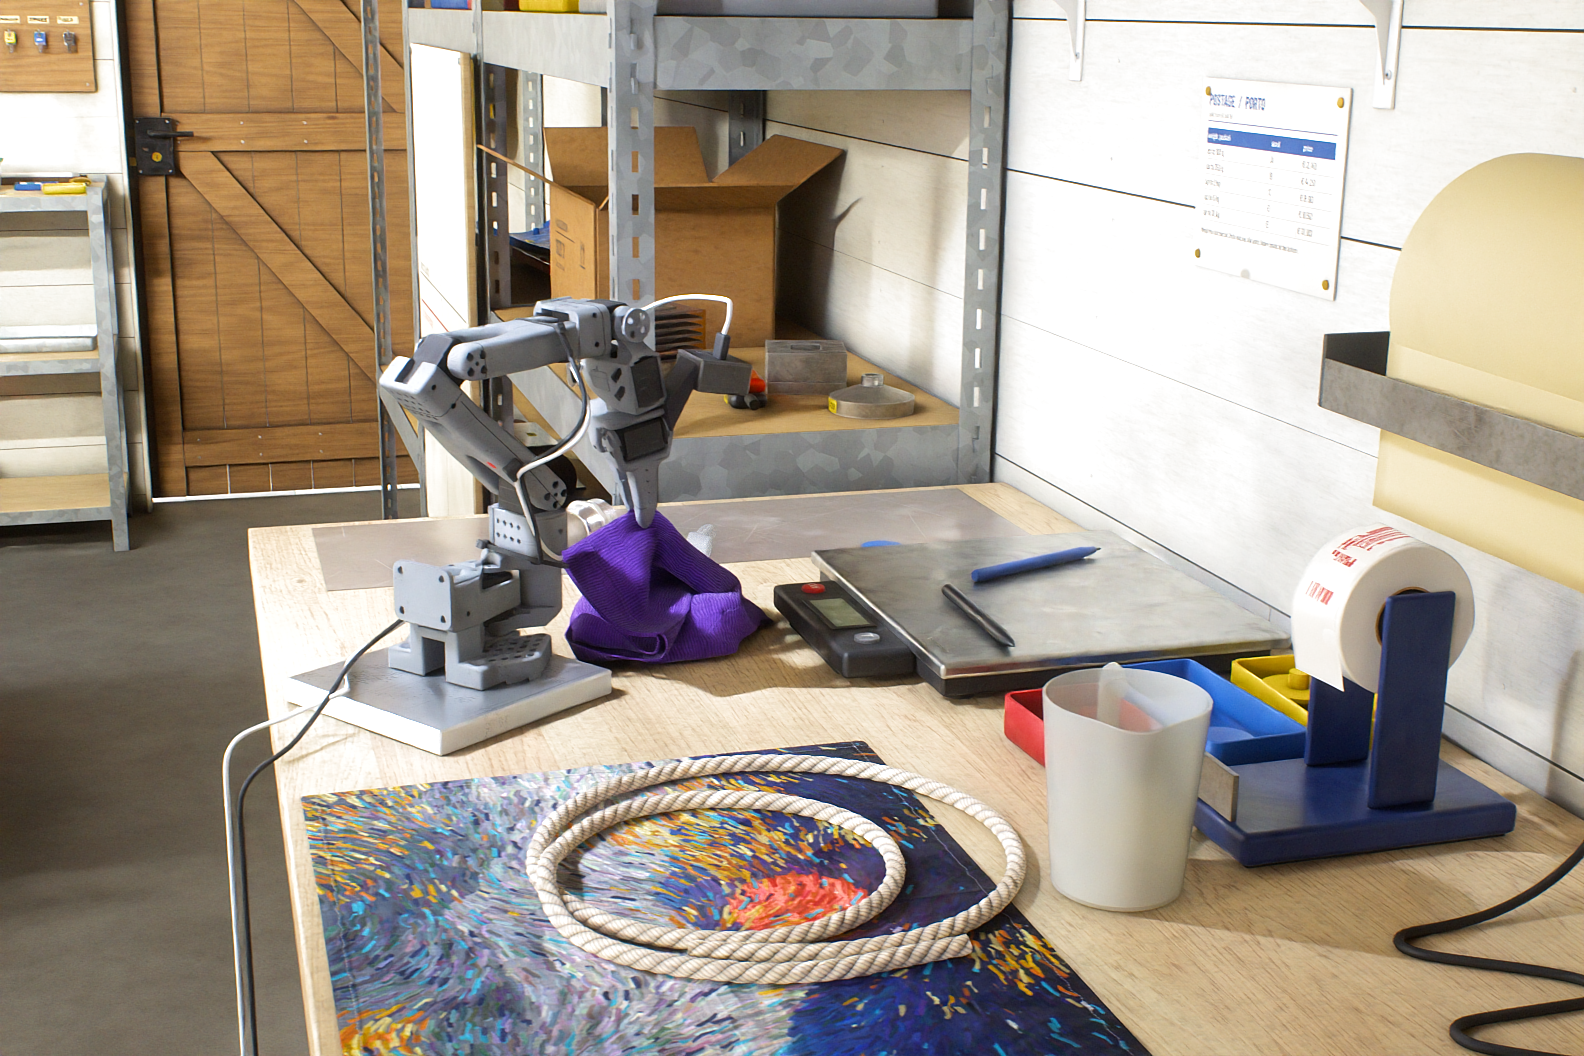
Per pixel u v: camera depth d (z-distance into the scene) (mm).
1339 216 1375
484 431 1298
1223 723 1306
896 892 1040
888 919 1023
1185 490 1624
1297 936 1012
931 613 1432
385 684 1316
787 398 2110
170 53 5173
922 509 1864
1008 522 1820
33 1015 2699
